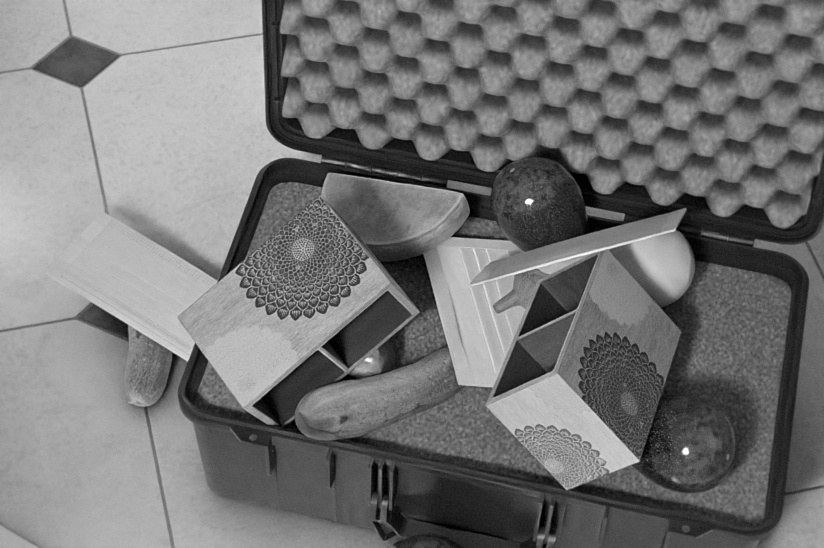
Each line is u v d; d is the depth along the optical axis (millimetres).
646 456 1488
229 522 1642
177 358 1748
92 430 1696
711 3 1501
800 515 1669
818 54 1498
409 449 1542
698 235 1671
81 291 1712
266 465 1544
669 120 1586
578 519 1537
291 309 1494
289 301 1497
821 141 1576
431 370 1543
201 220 1852
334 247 1499
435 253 1637
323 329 1480
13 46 1989
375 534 1640
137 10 2029
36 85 1955
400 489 1564
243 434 1525
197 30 2014
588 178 1677
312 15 1580
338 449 1519
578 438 1454
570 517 1538
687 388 1591
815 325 1800
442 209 1623
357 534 1640
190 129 1926
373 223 1636
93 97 1948
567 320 1481
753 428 1568
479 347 1570
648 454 1486
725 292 1656
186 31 2013
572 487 1493
